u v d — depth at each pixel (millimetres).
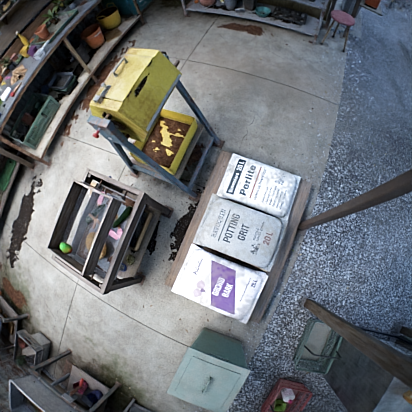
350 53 2211
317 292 1720
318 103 2079
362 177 1887
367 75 2122
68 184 2142
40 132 2104
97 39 2196
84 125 2284
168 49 2414
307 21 2201
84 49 2091
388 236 1745
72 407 1172
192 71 2292
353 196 1857
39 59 1509
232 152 2041
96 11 2453
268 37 2333
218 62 2291
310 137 2008
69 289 1905
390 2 2310
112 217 1254
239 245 1522
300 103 2094
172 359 1696
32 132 1928
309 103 2087
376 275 1688
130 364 1706
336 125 2018
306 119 2051
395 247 1714
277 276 1671
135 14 2571
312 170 1938
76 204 1330
